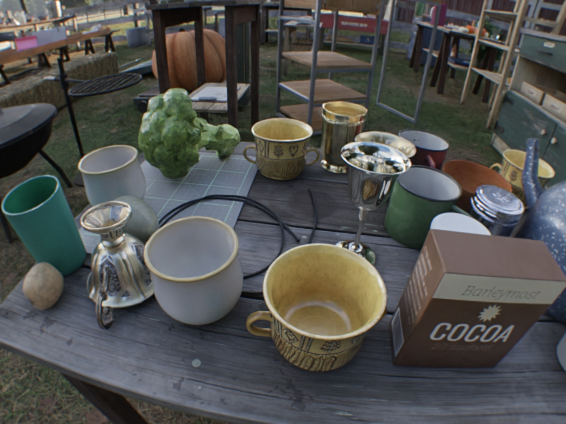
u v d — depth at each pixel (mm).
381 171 340
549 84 1857
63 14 5853
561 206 300
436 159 488
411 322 248
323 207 478
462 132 2381
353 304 301
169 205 462
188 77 2302
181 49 2179
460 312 220
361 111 538
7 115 1091
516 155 520
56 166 1397
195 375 262
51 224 293
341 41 5432
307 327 299
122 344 279
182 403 240
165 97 458
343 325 302
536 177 395
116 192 391
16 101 1972
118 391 253
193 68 2260
